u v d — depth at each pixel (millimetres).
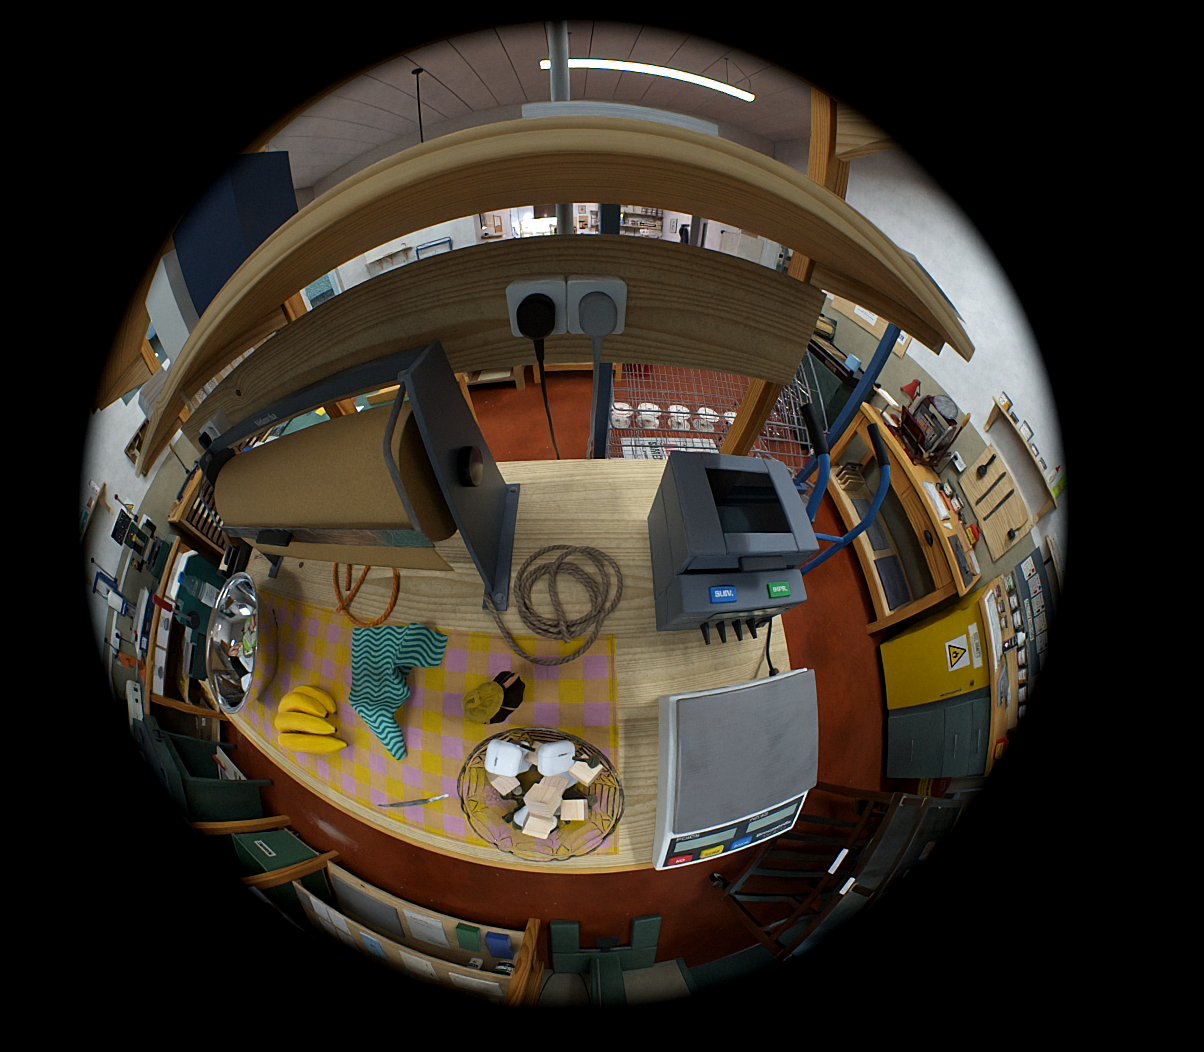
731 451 514
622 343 329
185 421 234
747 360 328
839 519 1525
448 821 224
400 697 330
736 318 276
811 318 242
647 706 342
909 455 809
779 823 158
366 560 361
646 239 206
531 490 562
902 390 835
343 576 455
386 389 855
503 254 222
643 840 212
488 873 511
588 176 75
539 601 438
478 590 449
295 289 148
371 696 326
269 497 247
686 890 398
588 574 463
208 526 861
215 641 236
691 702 270
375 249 2378
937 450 667
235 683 233
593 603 426
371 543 285
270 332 188
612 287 229
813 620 1163
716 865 474
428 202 79
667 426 2029
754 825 166
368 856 407
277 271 54
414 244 2529
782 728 229
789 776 185
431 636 391
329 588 438
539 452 1886
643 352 339
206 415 254
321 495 247
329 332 253
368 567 462
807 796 590
